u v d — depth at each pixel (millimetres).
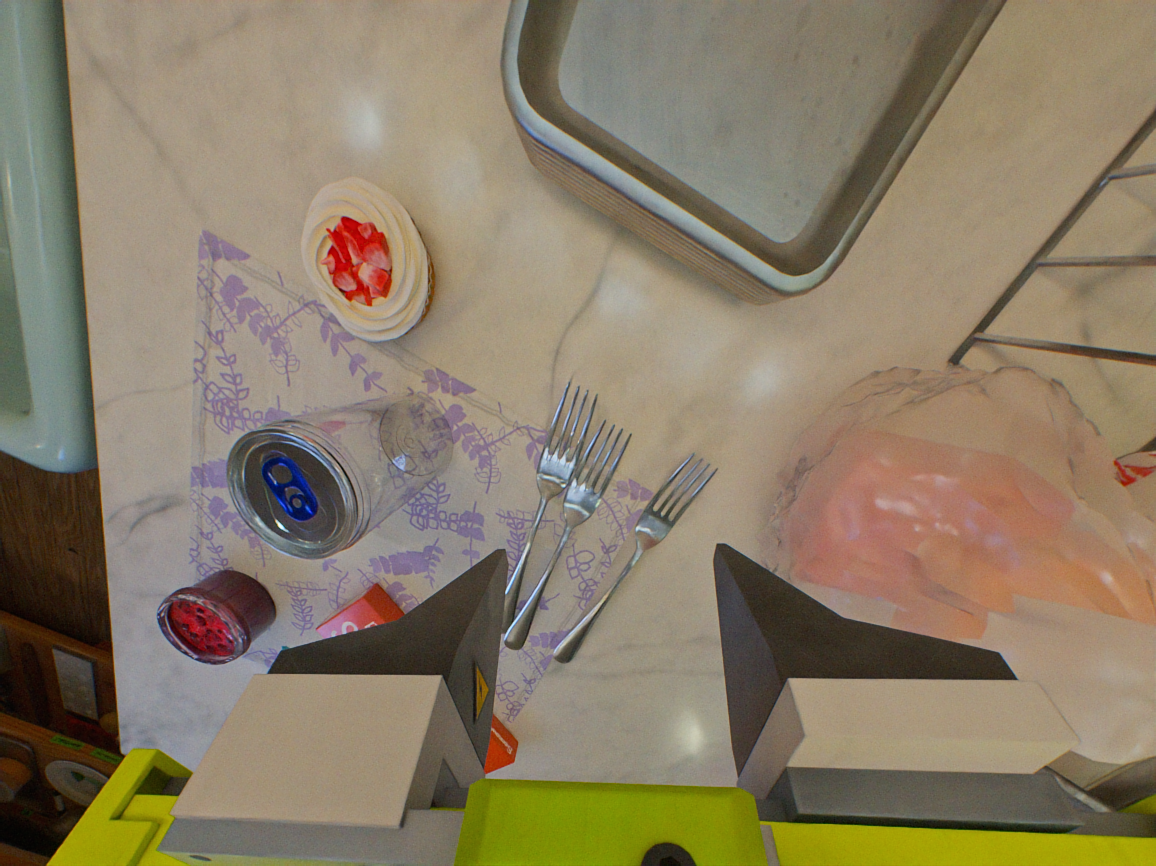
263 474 195
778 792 82
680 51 190
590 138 203
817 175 207
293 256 278
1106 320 262
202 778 75
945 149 232
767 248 220
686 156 207
